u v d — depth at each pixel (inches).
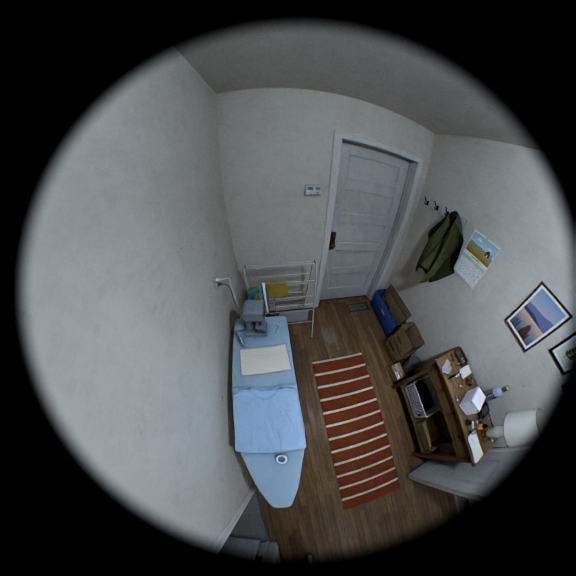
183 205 20.31
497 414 14.43
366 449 37.72
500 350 20.71
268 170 38.86
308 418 49.26
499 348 21.19
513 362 15.48
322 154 36.73
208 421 19.15
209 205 31.77
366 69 8.58
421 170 38.64
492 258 24.13
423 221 50.57
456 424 20.76
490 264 25.13
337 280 83.97
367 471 30.36
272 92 19.88
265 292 40.05
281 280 72.35
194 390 18.95
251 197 44.42
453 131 18.10
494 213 19.93
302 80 15.50
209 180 29.38
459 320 38.43
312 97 22.05
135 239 10.88
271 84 16.92
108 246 7.31
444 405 27.71
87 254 5.14
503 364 18.59
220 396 27.58
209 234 33.35
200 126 17.50
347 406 52.27
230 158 33.59
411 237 60.00
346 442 41.00
